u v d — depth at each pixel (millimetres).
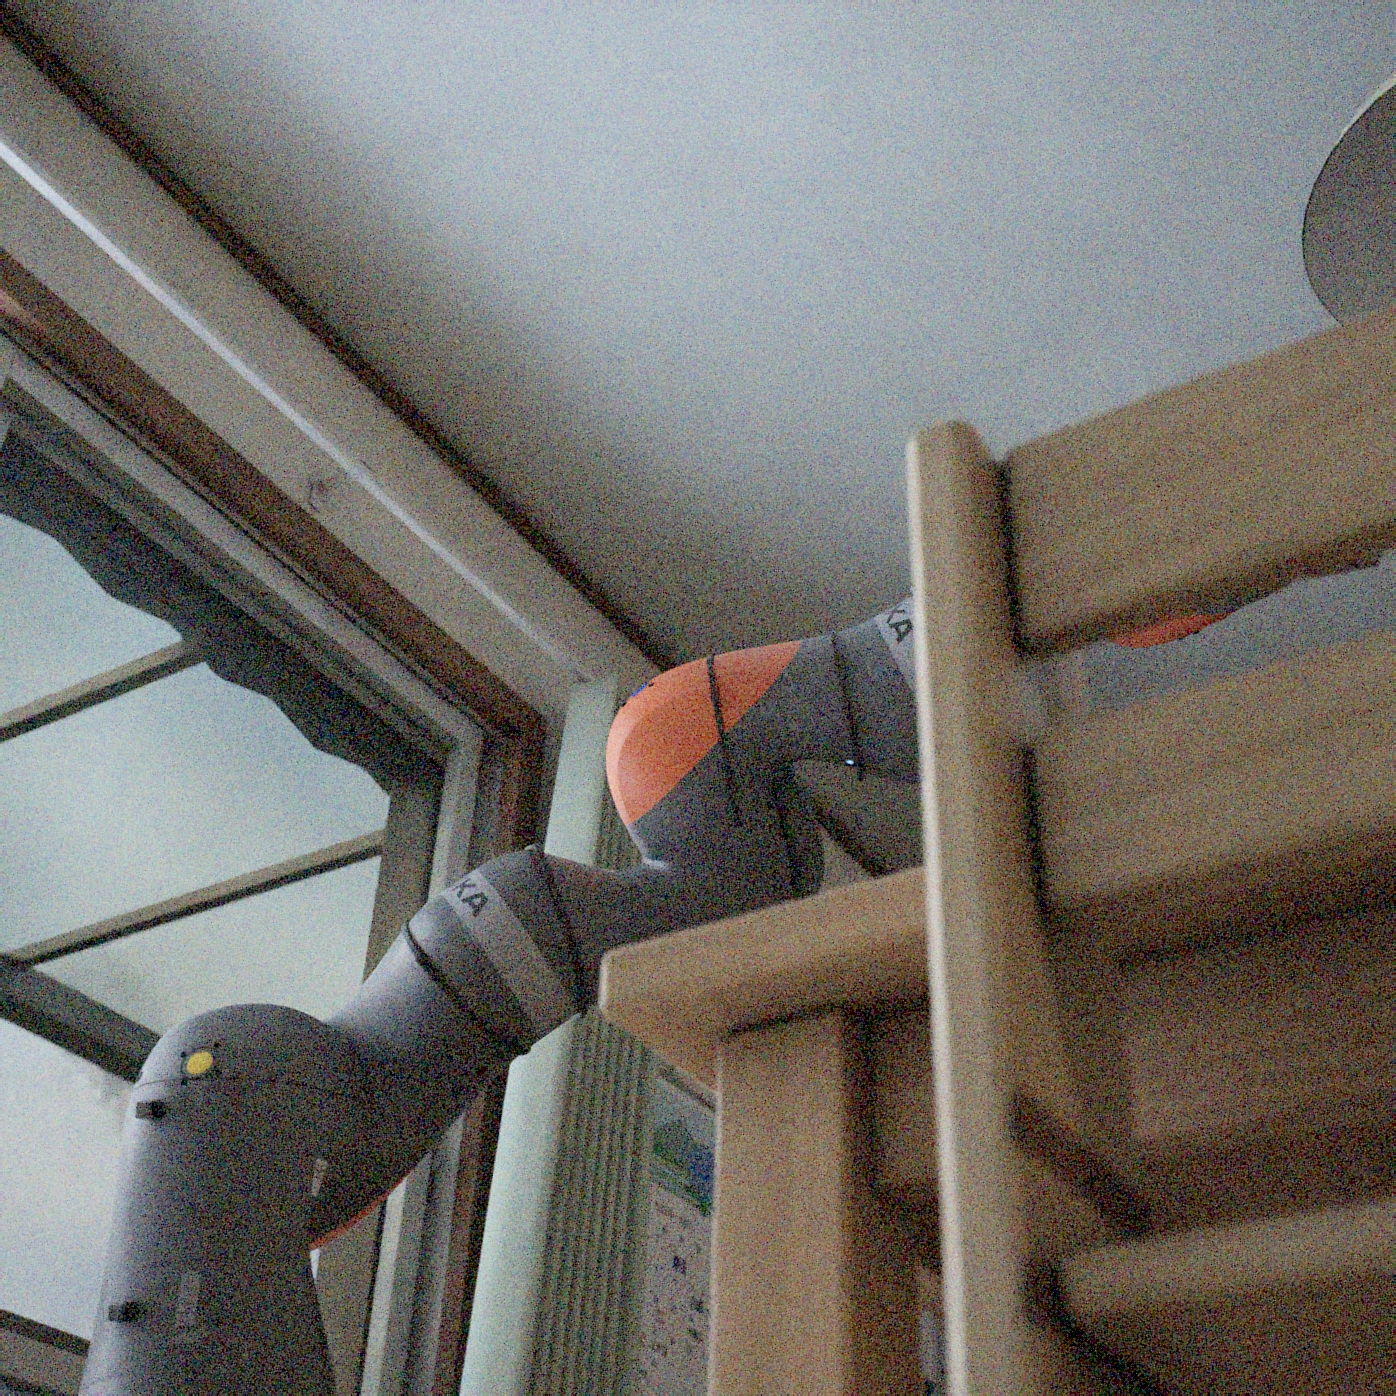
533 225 2723
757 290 2813
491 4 2423
